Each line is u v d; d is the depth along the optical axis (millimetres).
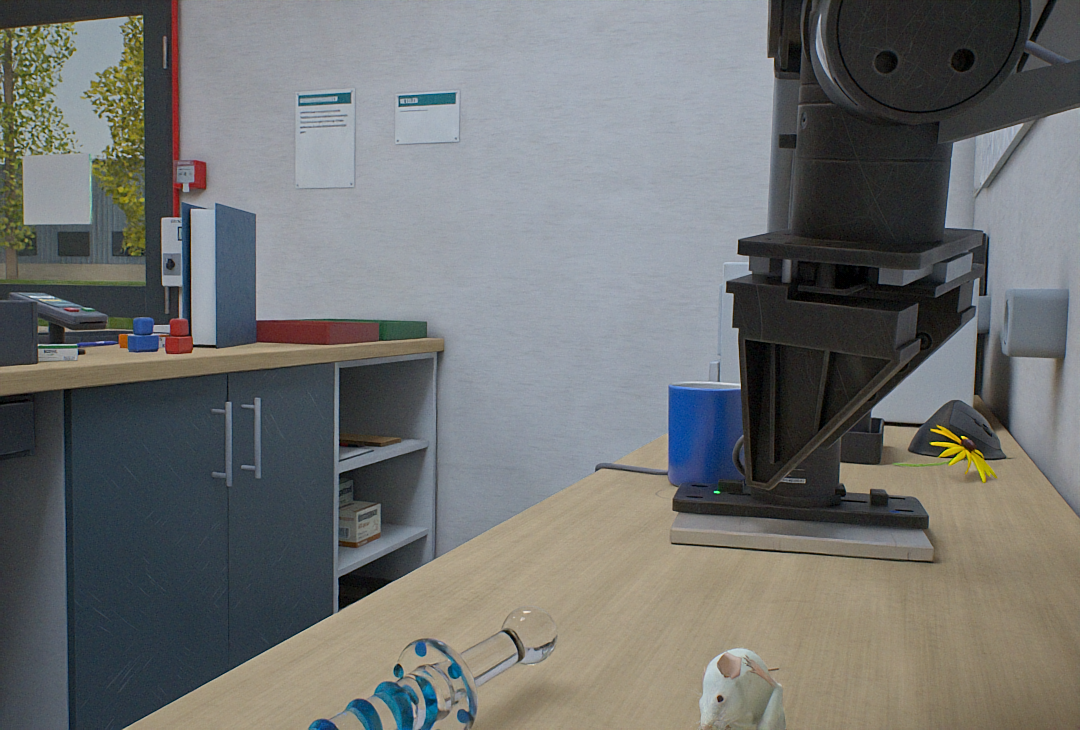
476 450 2878
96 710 1694
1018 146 1462
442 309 2888
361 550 2633
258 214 3088
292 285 3060
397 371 2908
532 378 2804
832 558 672
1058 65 347
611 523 764
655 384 2682
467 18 2807
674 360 2660
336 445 2385
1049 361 1065
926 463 1082
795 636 514
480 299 2845
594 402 2745
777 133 640
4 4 3393
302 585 2272
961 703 431
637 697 431
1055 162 1085
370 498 2965
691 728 401
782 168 651
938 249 372
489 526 2878
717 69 2575
